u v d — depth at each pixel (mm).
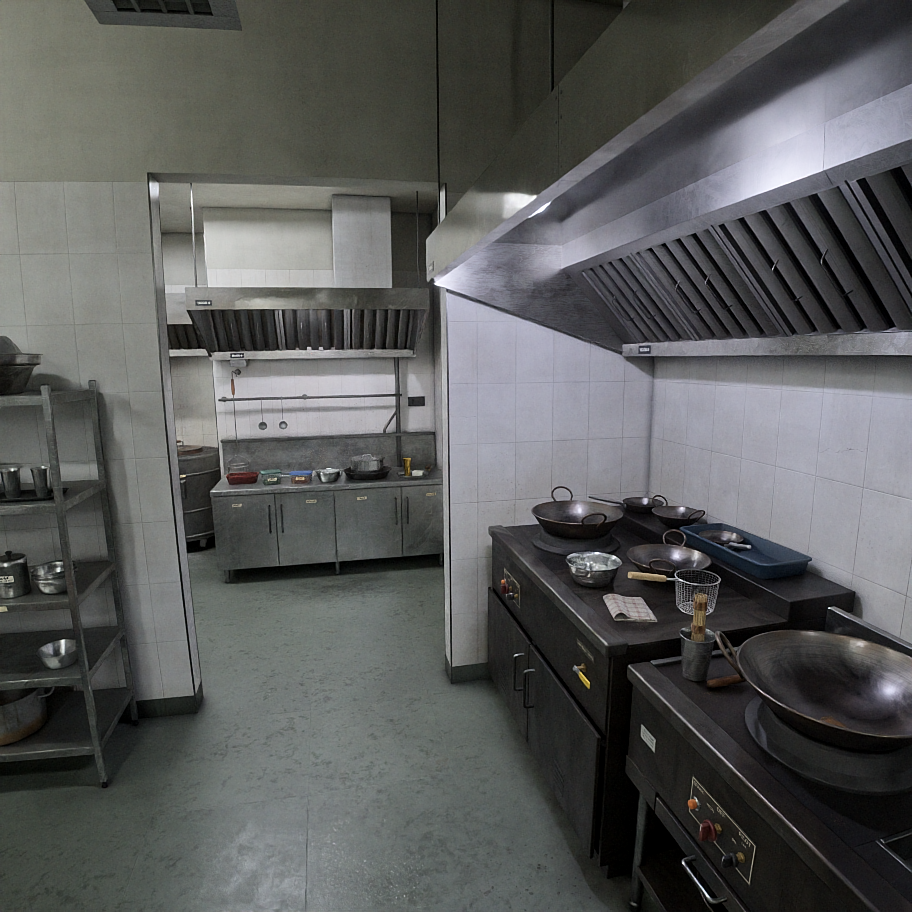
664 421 2958
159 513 2609
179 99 2348
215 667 3238
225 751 2516
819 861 943
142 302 2450
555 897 1789
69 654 2219
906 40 901
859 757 1124
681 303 2223
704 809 1300
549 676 2104
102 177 2333
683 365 2772
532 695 2301
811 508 2043
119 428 2513
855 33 893
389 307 4171
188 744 2558
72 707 2487
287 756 2490
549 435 2965
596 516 2718
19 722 2224
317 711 2828
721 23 652
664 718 1465
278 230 4759
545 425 2952
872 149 1154
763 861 1106
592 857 1801
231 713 2802
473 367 2820
